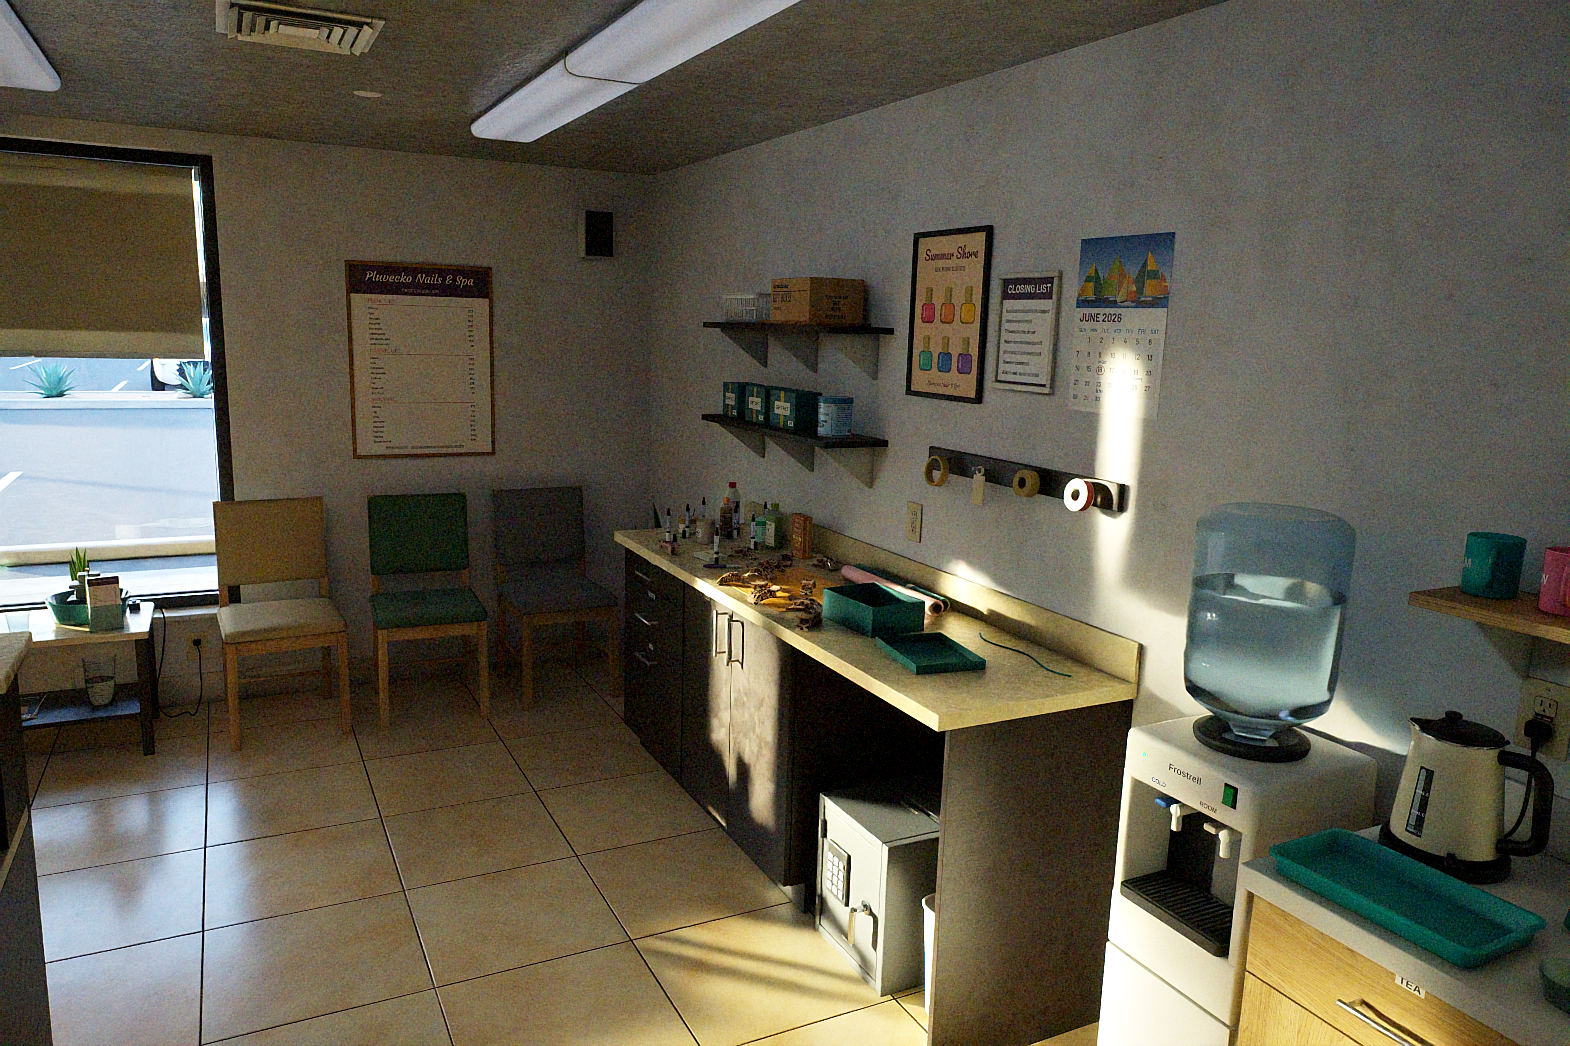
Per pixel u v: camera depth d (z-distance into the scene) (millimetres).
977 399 3074
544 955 2980
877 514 3616
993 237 2997
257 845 3544
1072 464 2767
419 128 4152
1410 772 1756
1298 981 1682
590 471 5411
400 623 4475
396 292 4853
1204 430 2389
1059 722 2523
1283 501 2221
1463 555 1905
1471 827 1692
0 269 4258
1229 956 1946
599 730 4607
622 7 2449
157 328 4525
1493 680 1873
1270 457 2242
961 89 3088
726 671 3458
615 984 2860
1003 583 3042
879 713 3219
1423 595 1768
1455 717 1735
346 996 2781
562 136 4225
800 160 3951
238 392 4646
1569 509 1753
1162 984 2088
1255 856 1895
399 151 4763
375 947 2996
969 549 3174
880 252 3510
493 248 5013
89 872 3352
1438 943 1483
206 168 4520
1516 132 1793
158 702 4566
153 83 3482
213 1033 2629
